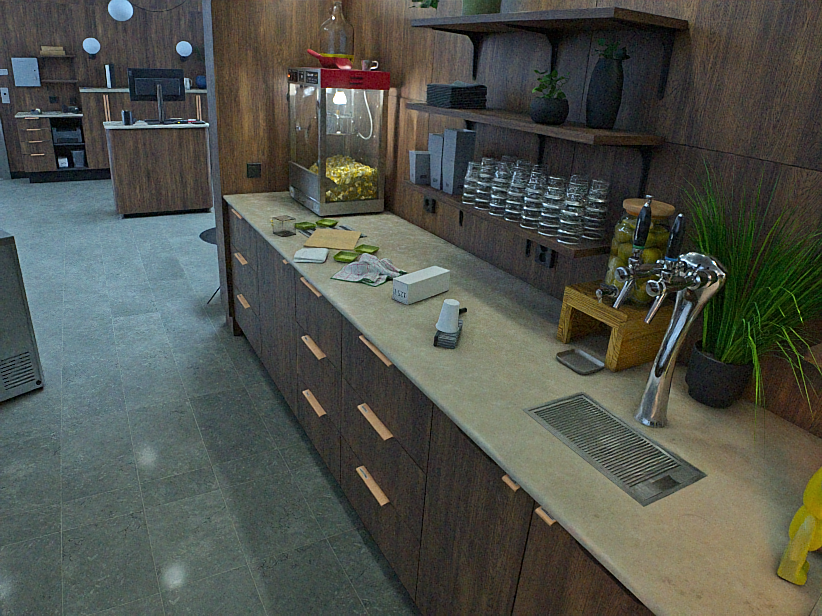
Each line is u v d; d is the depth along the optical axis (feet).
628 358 5.196
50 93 24.640
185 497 7.549
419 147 9.055
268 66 10.327
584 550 3.425
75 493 7.447
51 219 19.364
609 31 5.546
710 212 4.913
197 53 26.974
